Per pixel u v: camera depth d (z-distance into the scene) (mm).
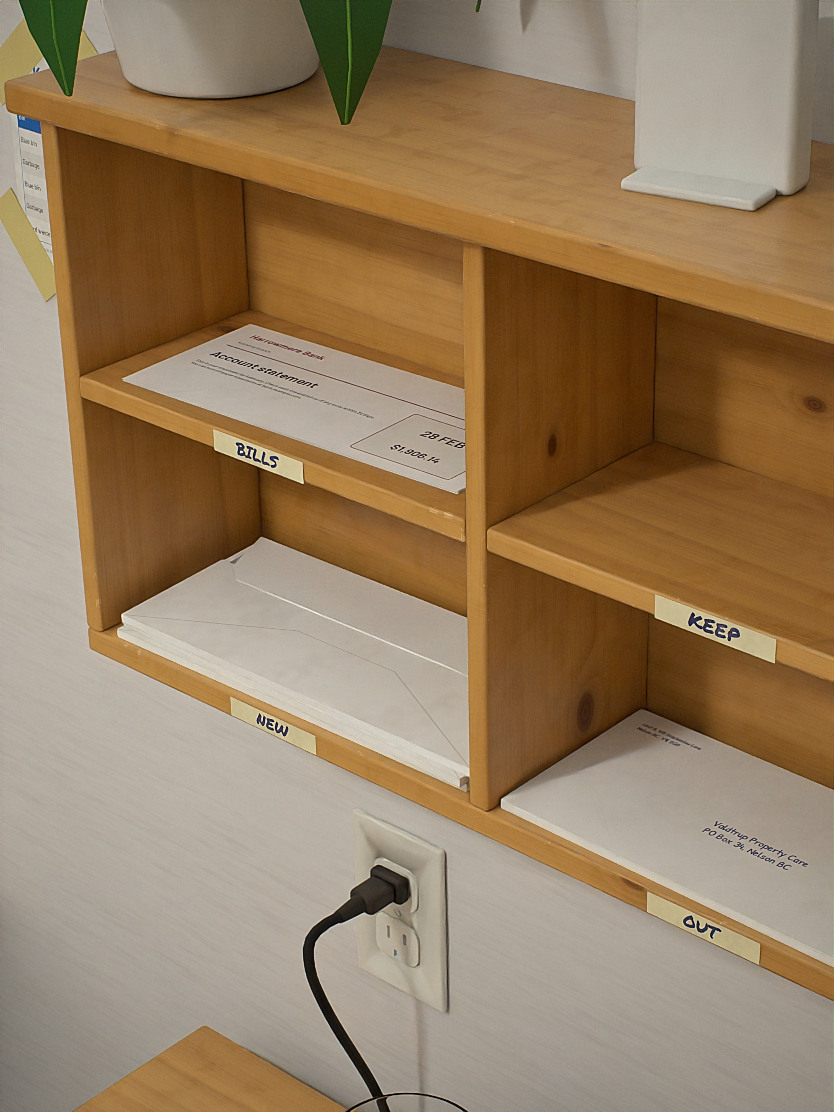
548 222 955
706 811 1117
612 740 1174
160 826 1577
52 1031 1768
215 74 1103
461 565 1265
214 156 1067
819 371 1064
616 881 1087
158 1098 1501
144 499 1289
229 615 1275
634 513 1073
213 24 1088
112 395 1213
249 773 1489
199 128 1076
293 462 1135
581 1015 1356
